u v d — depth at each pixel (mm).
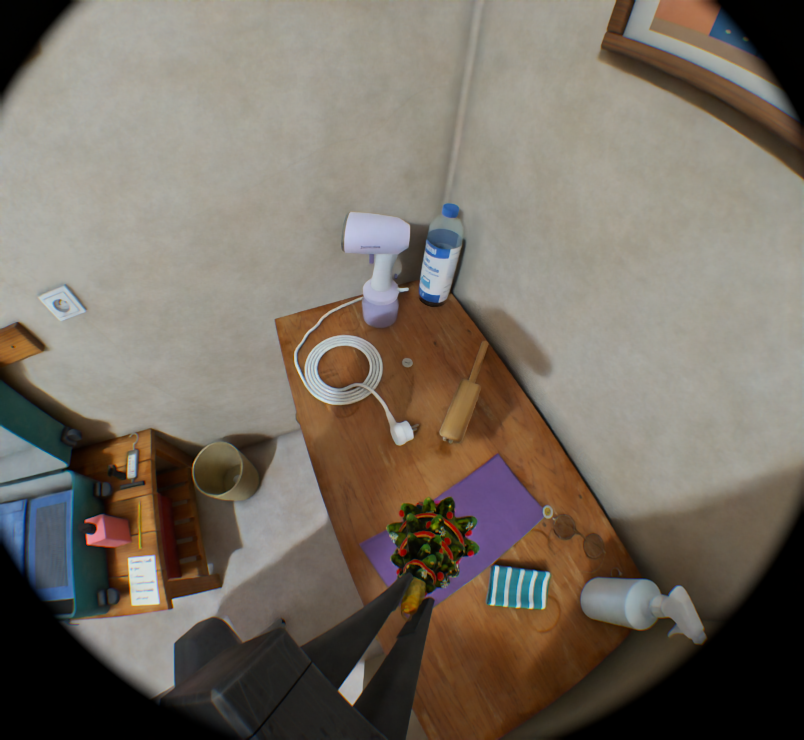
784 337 172
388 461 509
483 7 380
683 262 269
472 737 208
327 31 355
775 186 151
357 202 628
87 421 704
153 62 280
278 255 640
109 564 552
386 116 506
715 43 136
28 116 221
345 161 545
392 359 653
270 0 289
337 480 480
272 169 496
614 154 309
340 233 670
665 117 230
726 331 234
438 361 656
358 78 433
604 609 284
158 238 480
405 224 535
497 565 393
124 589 518
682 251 267
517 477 493
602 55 260
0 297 348
